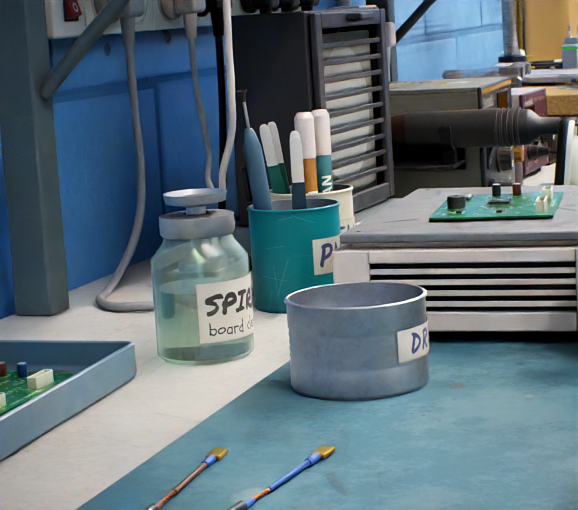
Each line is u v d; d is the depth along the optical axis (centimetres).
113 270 133.7
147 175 140.5
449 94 149.9
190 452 74.8
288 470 70.9
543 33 295.5
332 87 129.6
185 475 71.1
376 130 139.4
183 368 93.5
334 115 127.5
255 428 78.4
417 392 83.6
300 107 124.6
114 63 133.9
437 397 82.2
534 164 180.6
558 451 71.1
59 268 113.6
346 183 132.7
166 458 74.0
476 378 85.8
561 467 68.7
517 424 76.1
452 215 98.9
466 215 98.6
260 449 74.6
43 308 112.6
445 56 246.6
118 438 78.8
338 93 130.8
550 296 92.7
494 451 71.8
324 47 125.5
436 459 71.1
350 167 133.5
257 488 68.5
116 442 78.0
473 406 80.0
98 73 131.0
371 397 82.6
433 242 95.0
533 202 102.8
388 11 197.0
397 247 95.8
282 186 118.5
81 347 92.5
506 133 143.5
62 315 112.8
